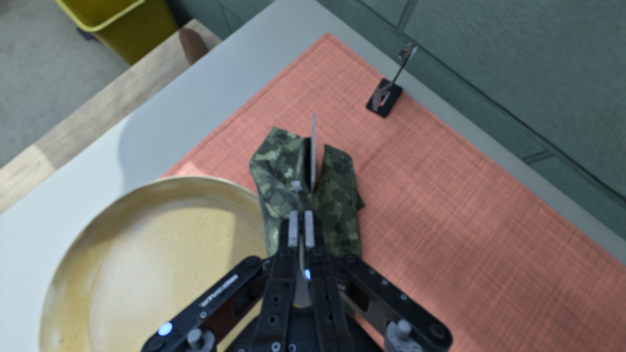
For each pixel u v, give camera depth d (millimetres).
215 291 108
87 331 222
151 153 274
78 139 575
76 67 1124
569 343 240
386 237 259
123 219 241
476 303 246
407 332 94
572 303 249
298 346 90
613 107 214
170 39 651
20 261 242
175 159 273
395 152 282
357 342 91
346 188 231
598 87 212
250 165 237
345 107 295
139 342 222
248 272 118
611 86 205
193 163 271
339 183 229
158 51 641
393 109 296
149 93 610
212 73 301
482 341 238
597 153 251
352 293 130
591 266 259
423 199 270
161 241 243
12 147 1022
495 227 264
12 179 547
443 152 285
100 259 236
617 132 226
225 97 294
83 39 1162
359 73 307
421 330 95
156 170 269
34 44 1146
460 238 261
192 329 93
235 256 242
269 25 322
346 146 282
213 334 106
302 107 293
